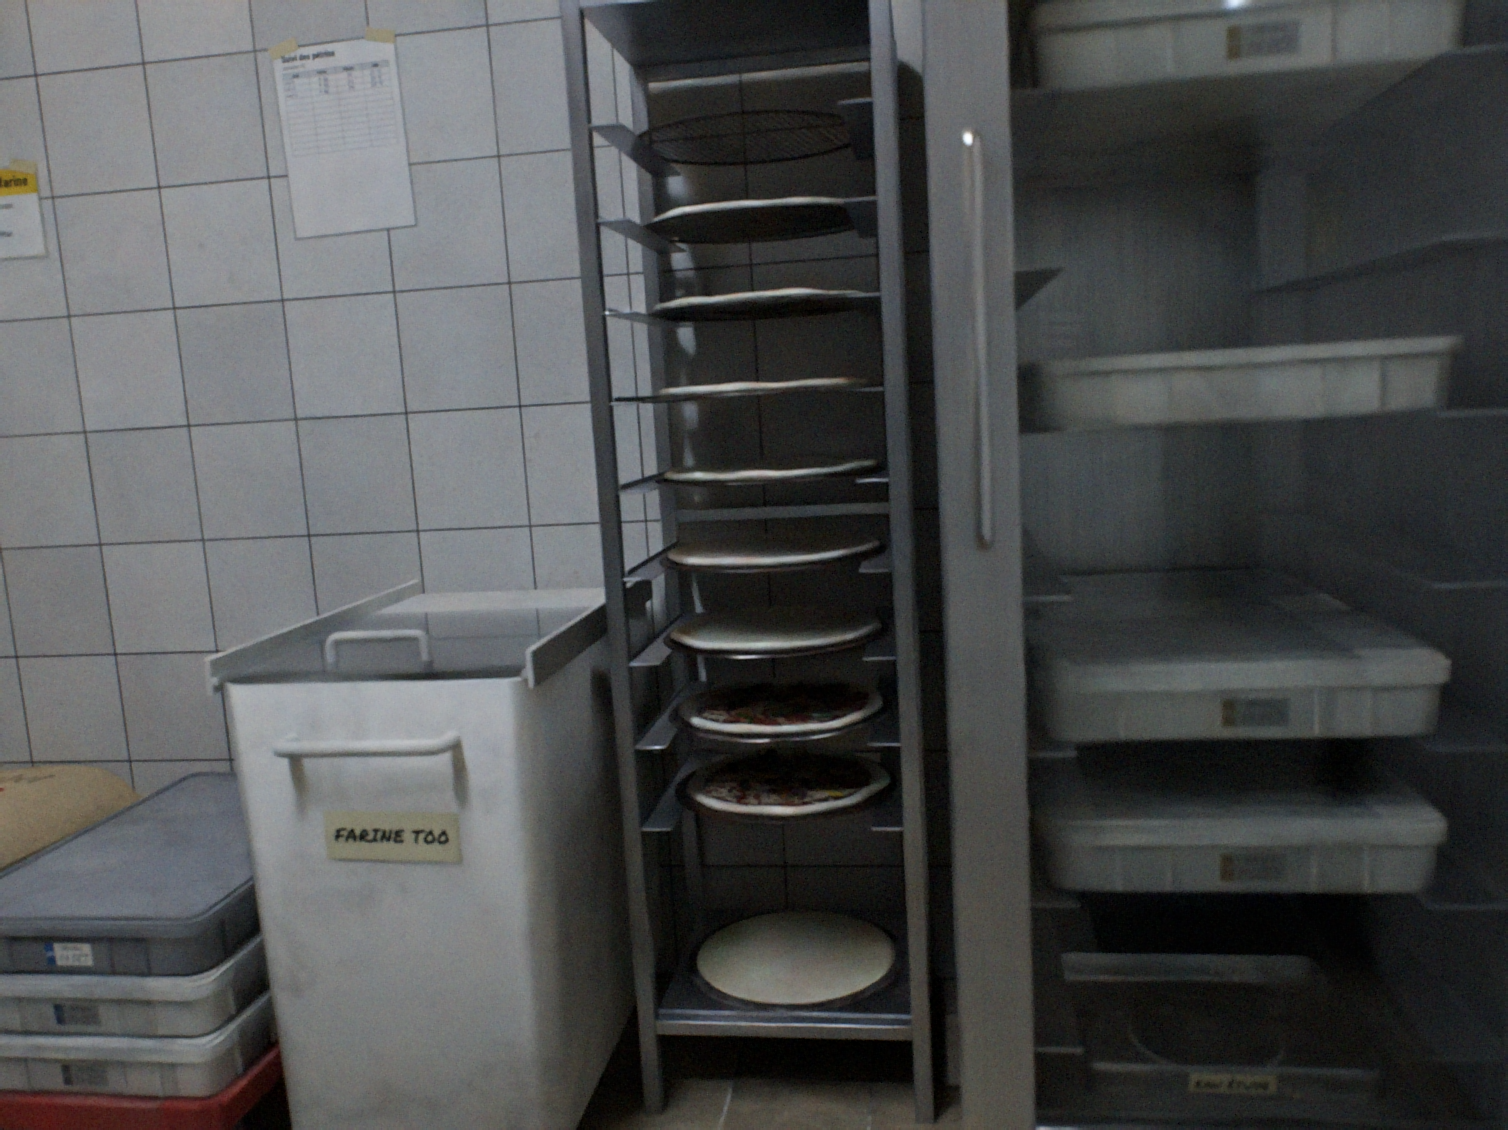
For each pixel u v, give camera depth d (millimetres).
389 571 2053
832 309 1730
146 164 2006
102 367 2073
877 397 1888
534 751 1392
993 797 1134
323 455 2038
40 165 2034
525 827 1397
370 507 2040
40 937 1510
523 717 1379
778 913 1954
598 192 1904
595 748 1615
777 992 1695
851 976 1729
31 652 2178
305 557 2071
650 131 1543
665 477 1676
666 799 1735
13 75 2017
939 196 1059
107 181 2021
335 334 2003
